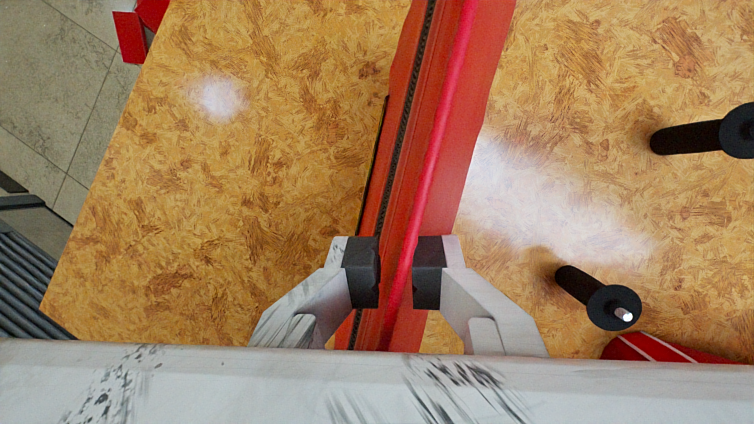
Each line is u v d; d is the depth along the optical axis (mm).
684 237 376
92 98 1268
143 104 464
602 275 397
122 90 1241
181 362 54
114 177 490
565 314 411
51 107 1305
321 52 412
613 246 390
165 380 51
